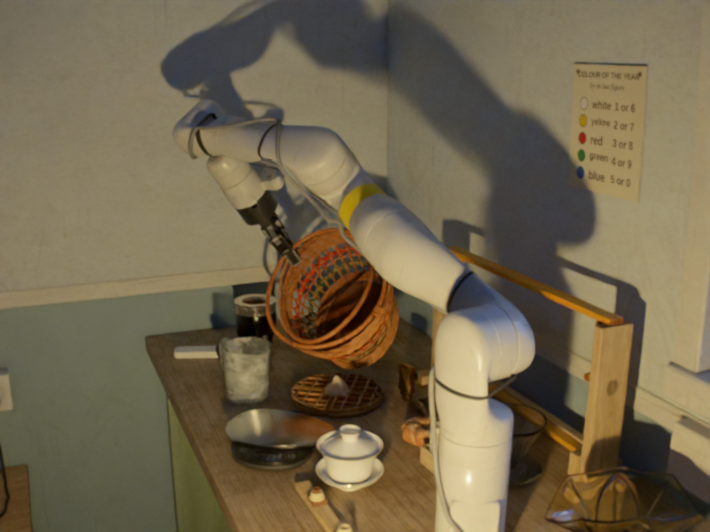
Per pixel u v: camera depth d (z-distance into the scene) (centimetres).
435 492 115.5
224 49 174.8
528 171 141.7
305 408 141.9
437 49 168.2
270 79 180.6
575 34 125.6
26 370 172.1
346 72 187.7
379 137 194.8
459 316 91.6
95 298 174.6
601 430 112.1
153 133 172.6
